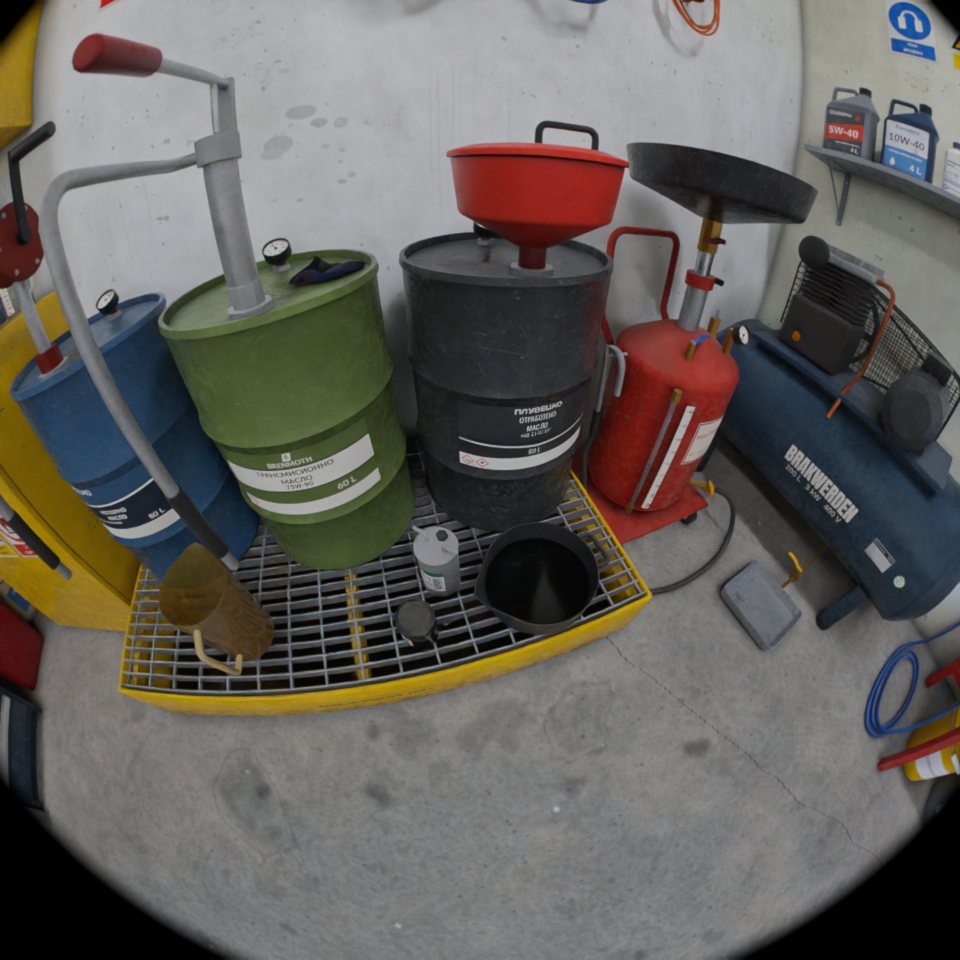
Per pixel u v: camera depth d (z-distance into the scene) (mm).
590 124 704
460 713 674
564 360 579
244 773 459
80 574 459
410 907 249
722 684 664
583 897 265
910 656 469
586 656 786
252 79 438
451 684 649
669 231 845
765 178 401
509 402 601
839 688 529
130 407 431
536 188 368
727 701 621
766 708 572
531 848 393
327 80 499
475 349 550
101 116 311
